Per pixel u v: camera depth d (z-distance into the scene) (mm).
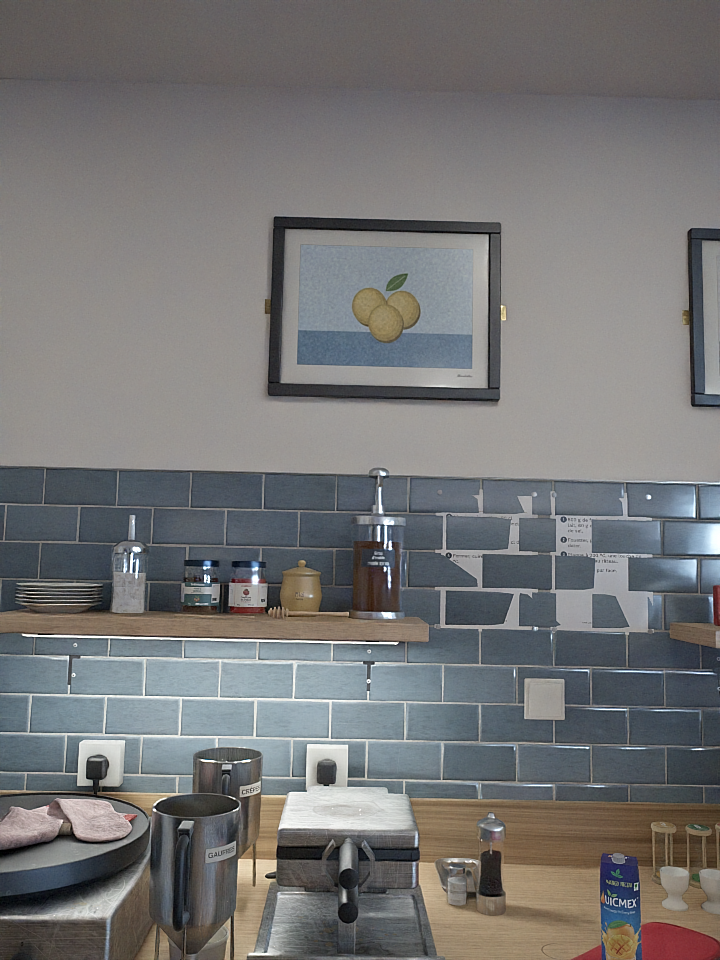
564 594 1741
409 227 1805
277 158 1840
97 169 1831
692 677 1726
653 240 1832
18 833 1212
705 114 1866
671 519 1763
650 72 1773
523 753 1704
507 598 1738
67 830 1271
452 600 1736
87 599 1608
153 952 1257
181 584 1660
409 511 1756
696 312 1795
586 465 1776
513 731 1709
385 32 1660
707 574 1750
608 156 1852
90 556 1734
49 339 1788
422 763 1699
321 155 1842
